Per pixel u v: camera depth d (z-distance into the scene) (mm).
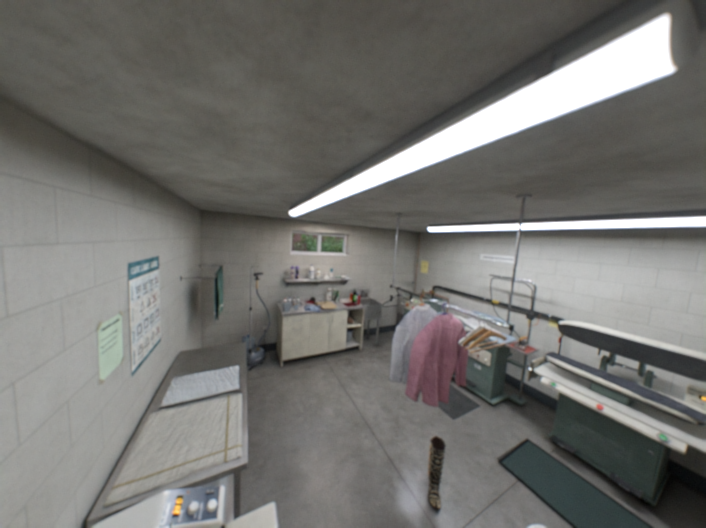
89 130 772
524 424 2601
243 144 816
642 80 300
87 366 921
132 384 1302
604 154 712
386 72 431
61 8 338
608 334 2107
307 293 4131
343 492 1779
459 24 328
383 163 767
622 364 2241
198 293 3162
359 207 2126
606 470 2014
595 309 2558
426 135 585
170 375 1824
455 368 1953
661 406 1734
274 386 3001
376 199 1688
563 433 2305
